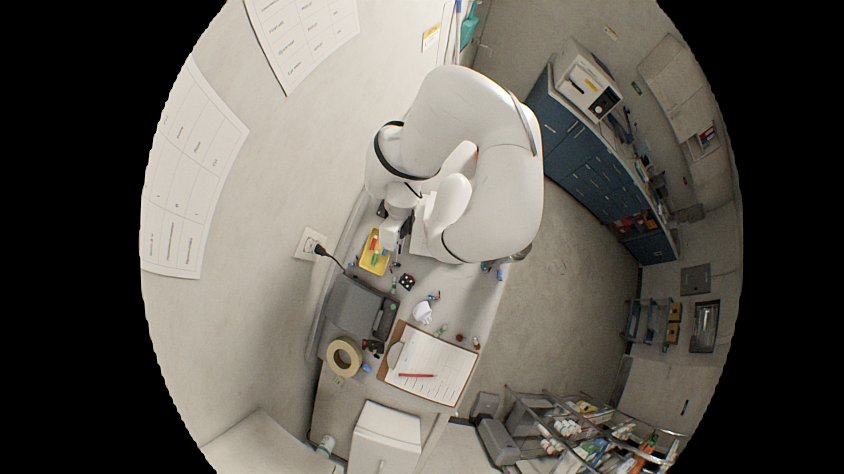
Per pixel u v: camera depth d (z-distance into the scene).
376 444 0.357
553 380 1.483
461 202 0.349
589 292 1.710
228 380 0.119
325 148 0.312
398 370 0.543
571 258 1.733
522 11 0.740
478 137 0.179
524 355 1.494
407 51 0.396
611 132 1.014
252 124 0.123
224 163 0.101
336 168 0.385
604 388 1.541
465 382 0.565
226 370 0.120
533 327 1.549
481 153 0.183
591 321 1.657
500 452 0.748
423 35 0.406
